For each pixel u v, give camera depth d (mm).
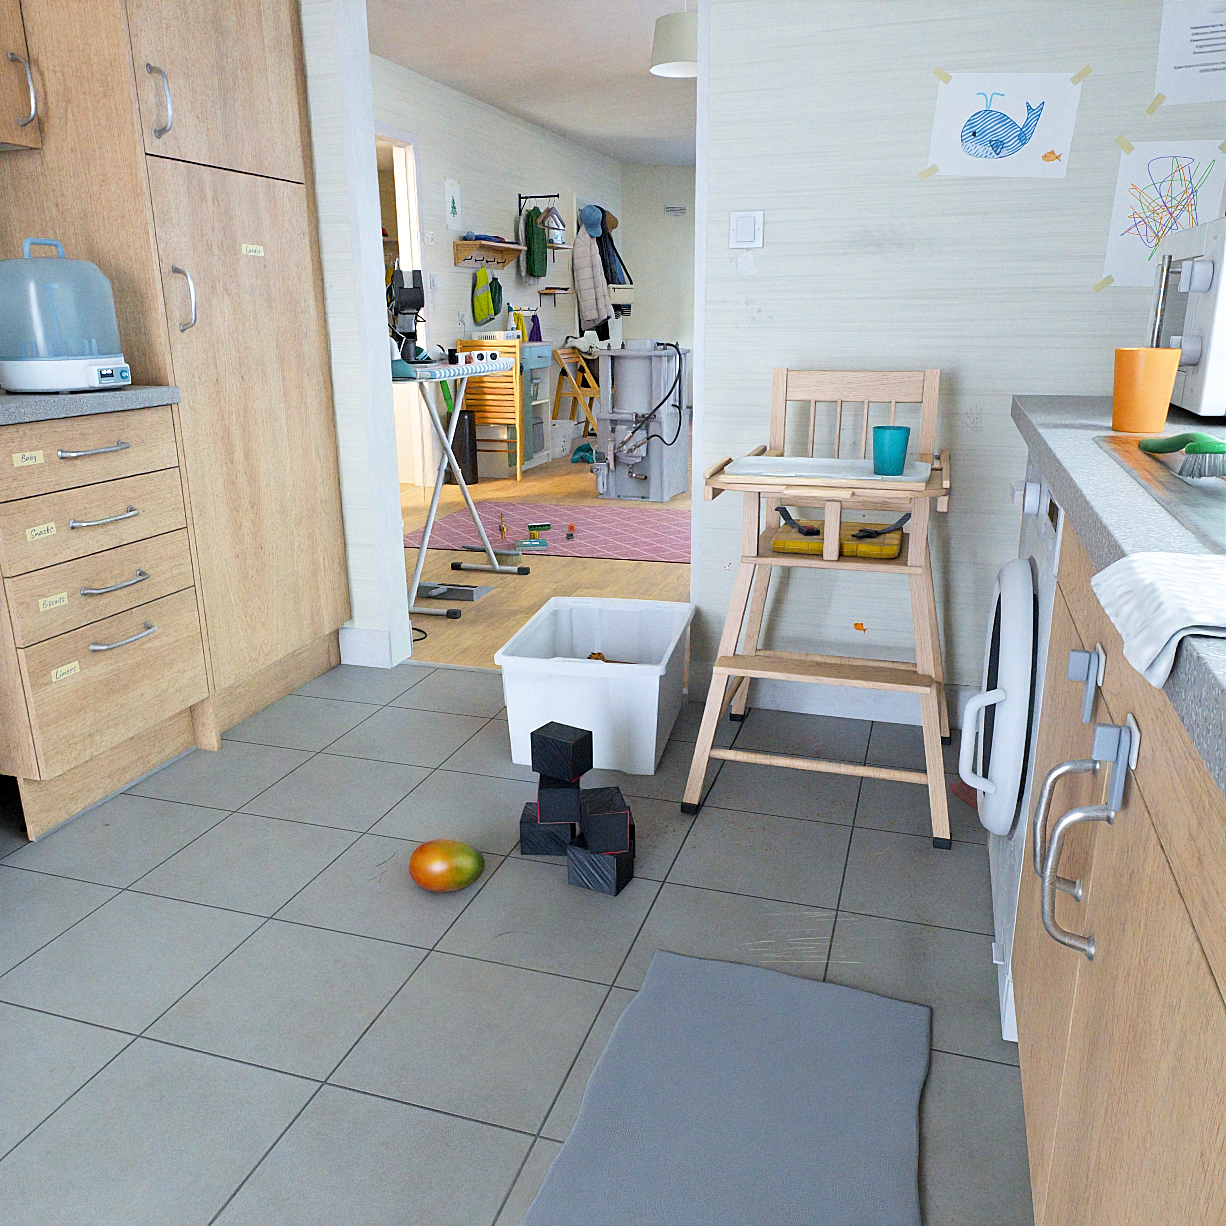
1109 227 2247
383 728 2702
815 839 2111
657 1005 1600
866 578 2628
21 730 2054
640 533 5003
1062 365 2351
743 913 1855
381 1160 1323
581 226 8452
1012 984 1476
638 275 9873
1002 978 1554
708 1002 1608
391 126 5623
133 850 2099
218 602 2530
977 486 2482
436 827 2178
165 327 2285
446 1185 1284
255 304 2575
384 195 9928
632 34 5103
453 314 6535
